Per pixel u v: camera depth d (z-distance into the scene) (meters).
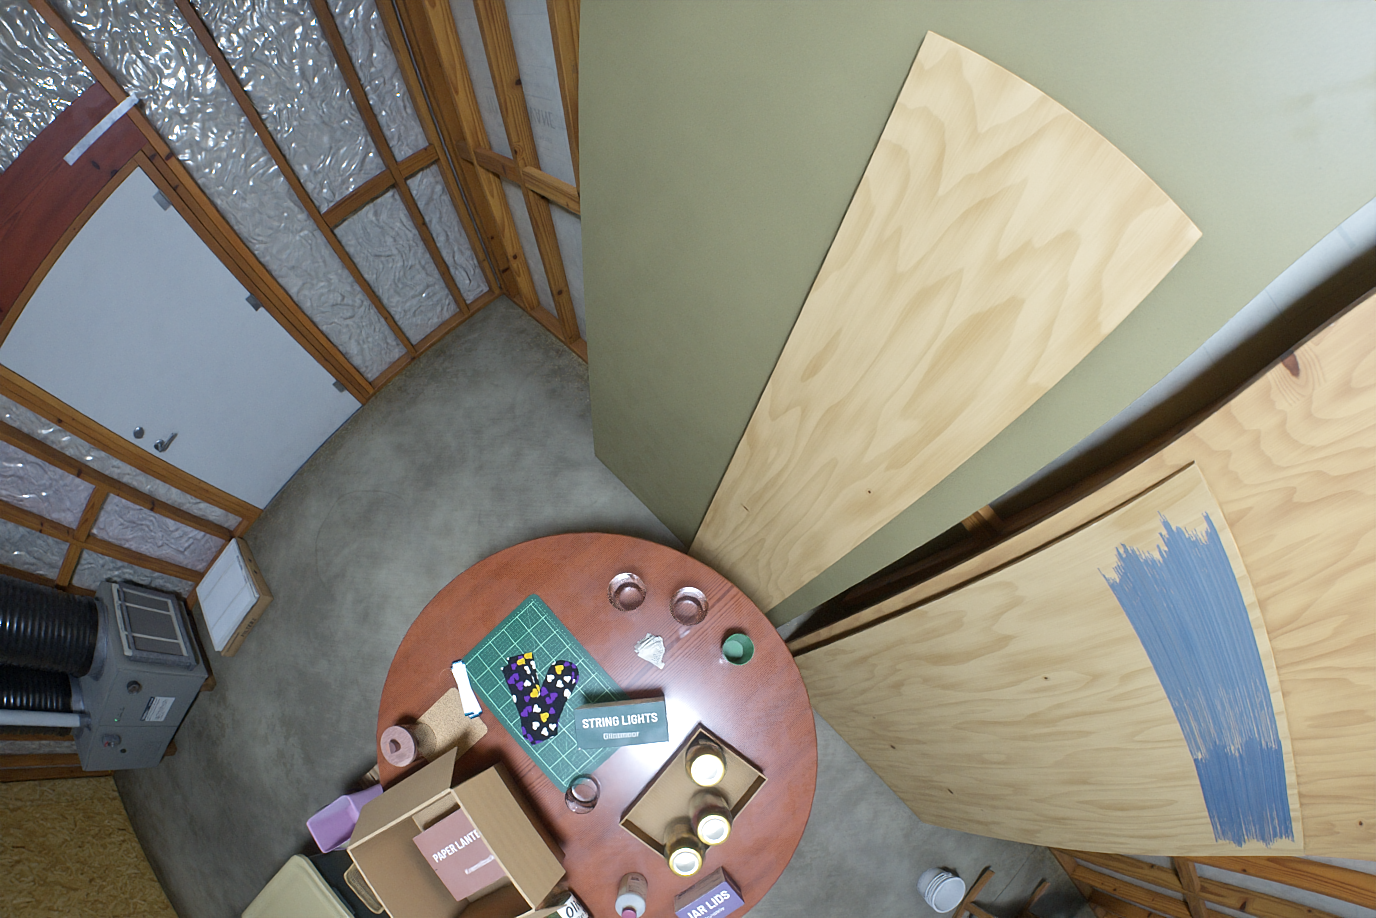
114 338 0.747
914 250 0.498
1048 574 0.657
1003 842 1.783
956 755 1.261
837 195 0.538
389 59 0.833
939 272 0.494
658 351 1.221
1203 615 0.392
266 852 1.744
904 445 0.762
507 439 2.262
